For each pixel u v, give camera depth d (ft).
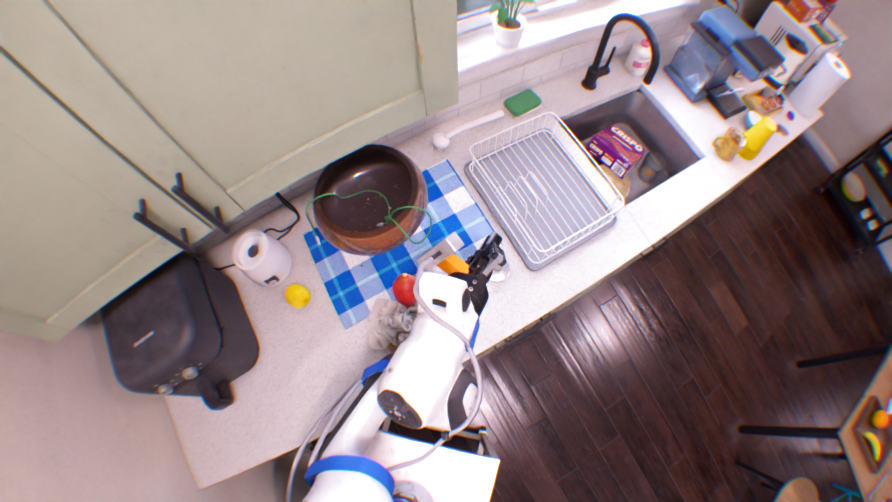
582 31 3.270
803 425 5.163
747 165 3.597
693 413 5.449
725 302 6.063
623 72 4.020
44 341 1.756
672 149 4.064
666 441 5.327
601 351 5.879
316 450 1.526
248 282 3.249
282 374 2.977
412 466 3.157
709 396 5.525
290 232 3.402
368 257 3.294
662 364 5.760
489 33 3.208
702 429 5.344
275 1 0.980
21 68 0.578
